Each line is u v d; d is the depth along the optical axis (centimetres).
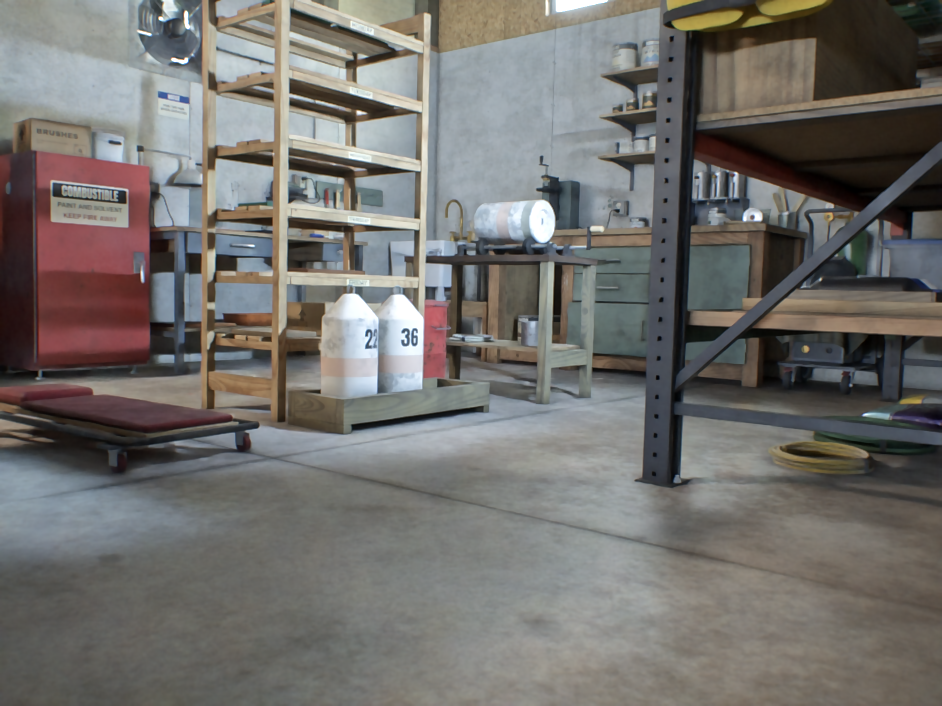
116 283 440.8
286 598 133.4
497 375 499.5
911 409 326.1
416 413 311.6
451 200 667.3
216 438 271.1
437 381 358.1
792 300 248.1
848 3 220.4
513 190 653.2
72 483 205.8
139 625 121.4
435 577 144.9
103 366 441.9
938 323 188.1
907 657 117.1
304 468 229.5
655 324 220.2
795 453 265.8
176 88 514.5
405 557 155.3
